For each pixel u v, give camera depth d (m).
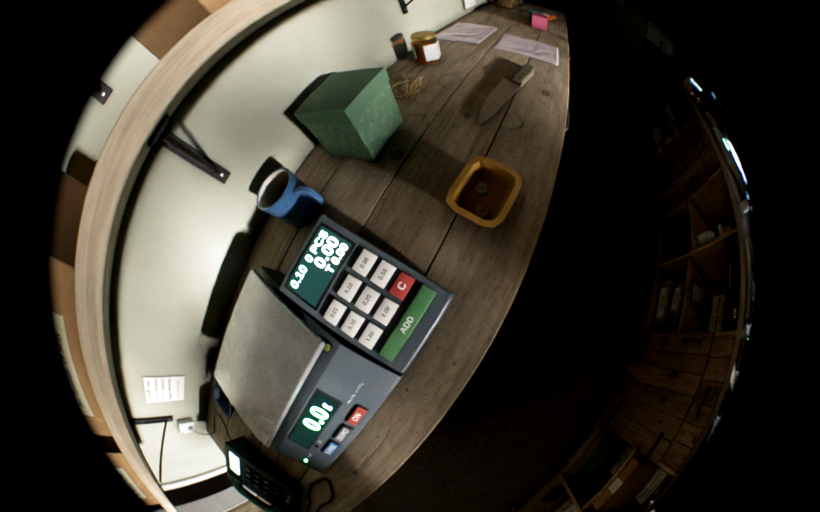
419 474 0.926
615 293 0.886
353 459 0.263
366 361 0.252
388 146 0.381
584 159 1.101
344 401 0.248
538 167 0.299
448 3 0.412
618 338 0.816
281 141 0.361
